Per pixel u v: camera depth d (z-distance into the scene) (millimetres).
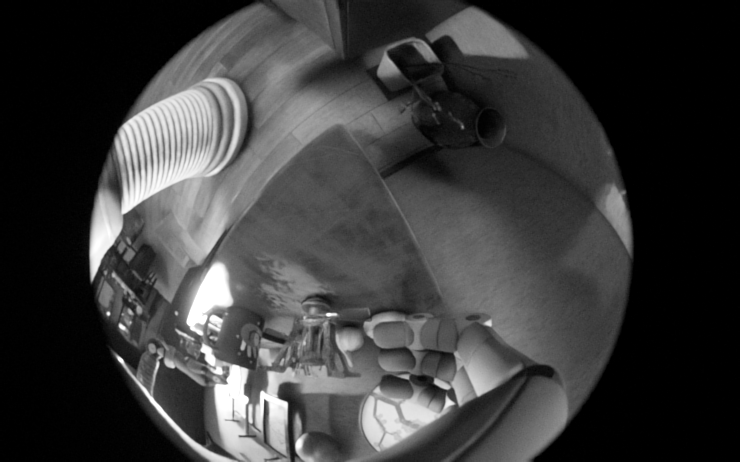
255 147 647
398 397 100
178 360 212
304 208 103
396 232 124
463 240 347
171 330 675
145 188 163
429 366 100
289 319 246
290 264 143
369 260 146
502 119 230
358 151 81
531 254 218
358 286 176
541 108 120
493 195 353
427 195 520
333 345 165
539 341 130
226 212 901
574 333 75
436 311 261
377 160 786
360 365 308
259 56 261
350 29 131
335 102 549
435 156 651
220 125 371
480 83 272
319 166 84
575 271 121
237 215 936
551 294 152
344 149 78
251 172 745
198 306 235
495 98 273
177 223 853
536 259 205
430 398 86
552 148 180
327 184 93
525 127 243
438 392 88
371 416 182
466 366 55
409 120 624
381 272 160
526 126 235
